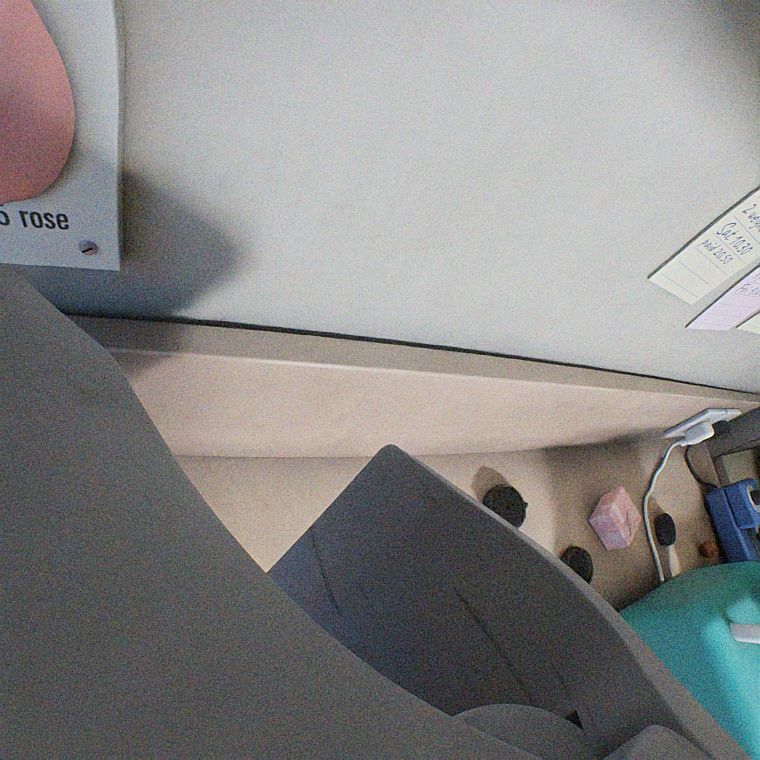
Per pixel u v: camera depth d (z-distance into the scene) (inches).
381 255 6.56
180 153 4.30
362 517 3.68
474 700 2.25
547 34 3.42
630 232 6.55
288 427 10.20
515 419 12.43
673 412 16.39
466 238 6.43
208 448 10.79
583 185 5.52
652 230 6.52
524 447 15.94
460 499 3.03
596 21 3.30
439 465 14.46
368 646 3.00
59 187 3.88
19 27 2.43
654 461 20.61
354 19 3.22
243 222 5.50
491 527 2.82
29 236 4.34
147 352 6.46
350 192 5.34
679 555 17.94
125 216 4.91
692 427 18.96
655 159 5.01
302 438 11.04
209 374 7.37
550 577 2.42
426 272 7.08
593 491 17.15
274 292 6.97
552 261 7.17
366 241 6.23
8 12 2.36
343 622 3.20
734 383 17.73
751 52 3.67
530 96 4.15
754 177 5.37
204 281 6.41
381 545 3.30
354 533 3.64
